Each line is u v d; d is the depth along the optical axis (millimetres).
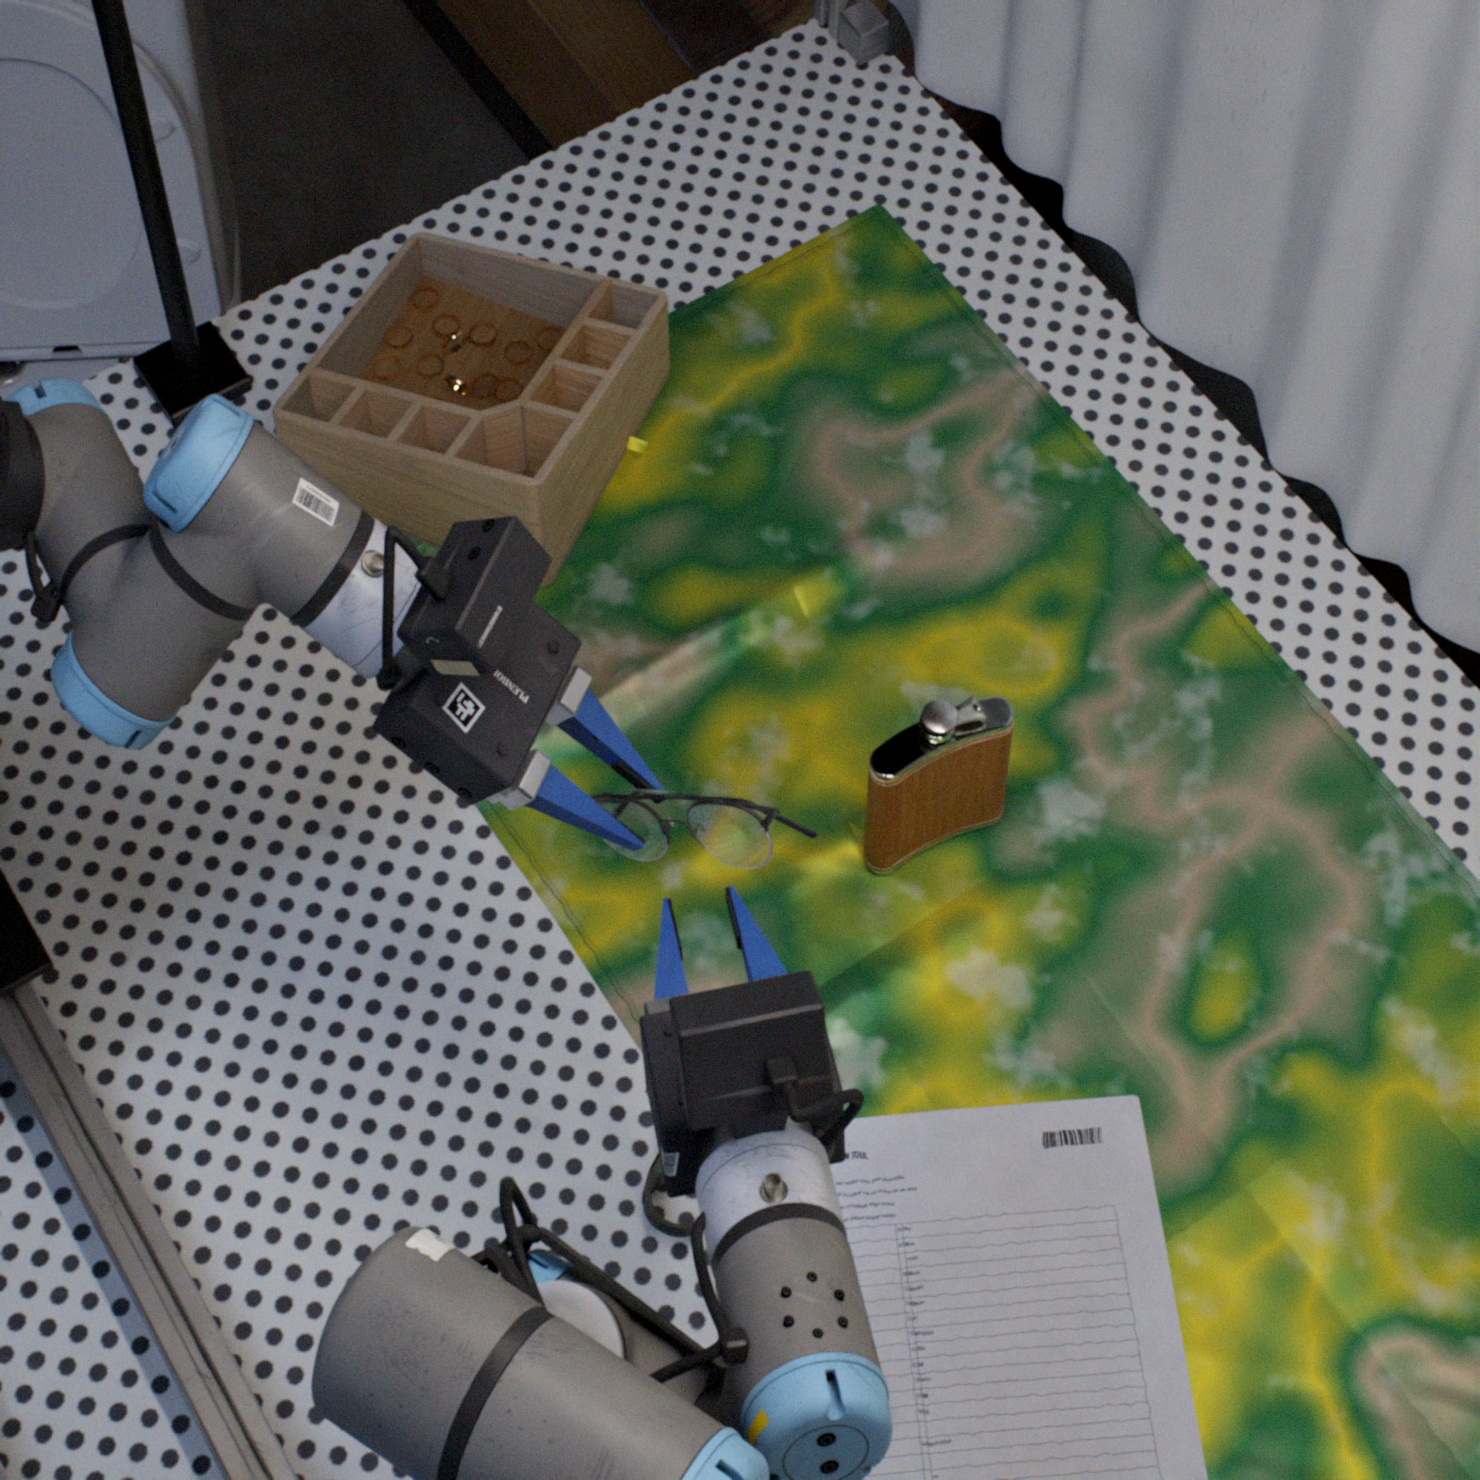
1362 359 1765
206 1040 1638
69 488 1416
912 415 1901
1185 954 1670
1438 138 1600
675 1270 1559
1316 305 1763
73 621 1403
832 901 1689
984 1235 1570
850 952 1670
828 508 1857
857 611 1810
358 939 1675
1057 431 1893
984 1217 1576
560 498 1783
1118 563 1832
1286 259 1804
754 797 1730
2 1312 1547
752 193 2016
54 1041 1602
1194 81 1780
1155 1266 1559
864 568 1826
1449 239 1626
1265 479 1872
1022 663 1787
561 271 1894
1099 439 1891
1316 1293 1553
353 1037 1639
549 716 1448
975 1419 1511
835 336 1940
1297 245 1776
